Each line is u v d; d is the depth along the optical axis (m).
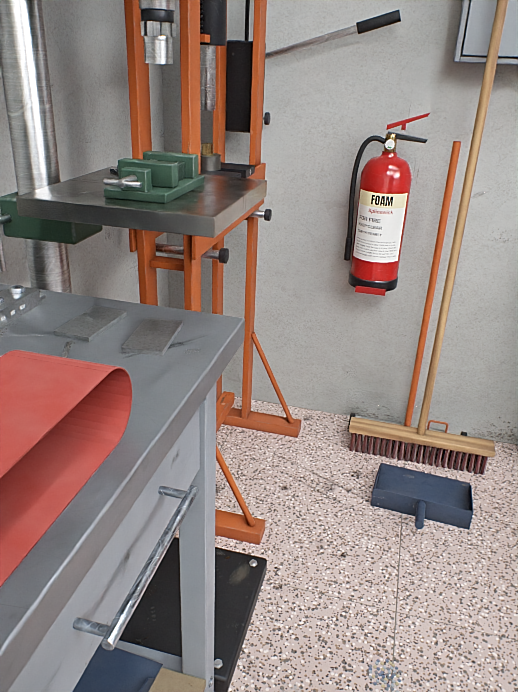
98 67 1.481
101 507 0.455
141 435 0.543
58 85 1.331
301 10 1.671
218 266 1.849
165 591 1.372
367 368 2.079
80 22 1.378
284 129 1.816
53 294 0.847
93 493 0.469
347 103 1.740
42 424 0.419
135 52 1.132
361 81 1.707
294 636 1.335
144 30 0.855
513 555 1.584
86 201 0.857
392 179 1.637
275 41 1.721
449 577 1.507
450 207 1.787
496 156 1.698
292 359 2.140
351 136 1.775
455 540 1.626
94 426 0.544
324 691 1.221
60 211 0.861
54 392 0.459
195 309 1.354
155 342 0.706
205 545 0.892
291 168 1.860
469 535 1.645
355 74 1.703
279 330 2.105
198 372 0.655
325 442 2.019
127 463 0.505
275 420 2.057
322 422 2.130
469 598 1.450
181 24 1.090
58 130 1.356
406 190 1.671
